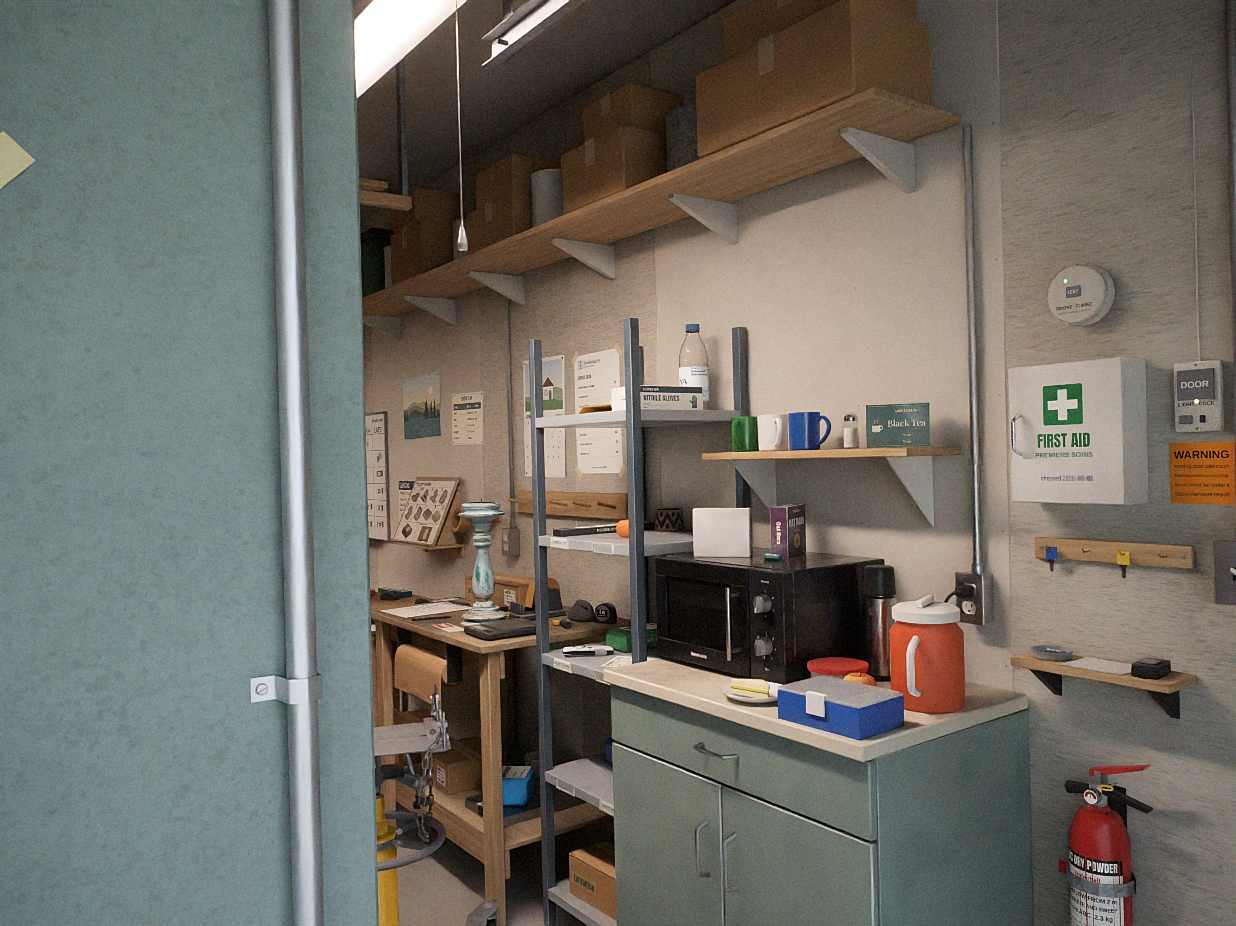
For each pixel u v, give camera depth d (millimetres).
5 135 481
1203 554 1740
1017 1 2009
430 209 3750
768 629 2119
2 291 482
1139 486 1792
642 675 2281
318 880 553
